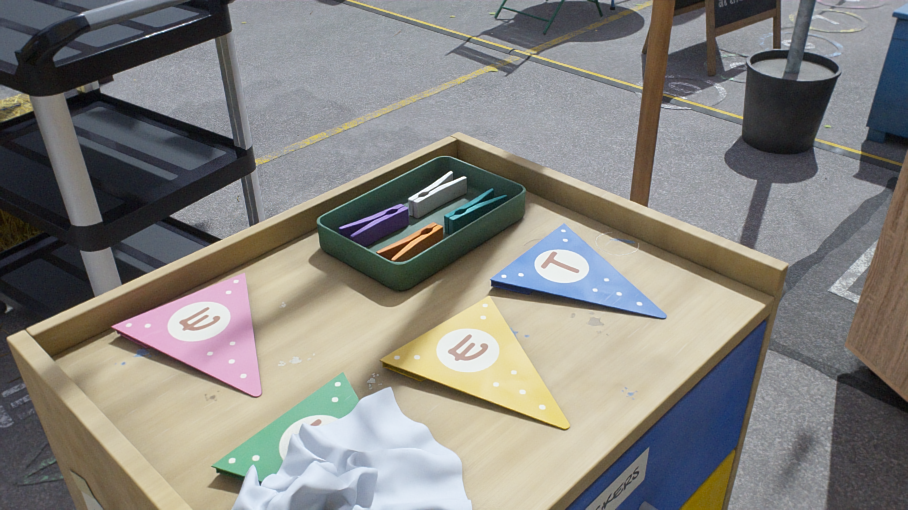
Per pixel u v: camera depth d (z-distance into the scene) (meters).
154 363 0.702
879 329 1.786
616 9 4.276
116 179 1.800
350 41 3.943
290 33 4.060
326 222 0.844
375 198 0.887
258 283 0.799
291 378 0.683
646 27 4.023
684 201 2.594
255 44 3.933
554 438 0.620
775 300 0.768
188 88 3.478
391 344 0.717
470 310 0.734
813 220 2.482
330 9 4.381
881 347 1.790
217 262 0.802
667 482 0.740
